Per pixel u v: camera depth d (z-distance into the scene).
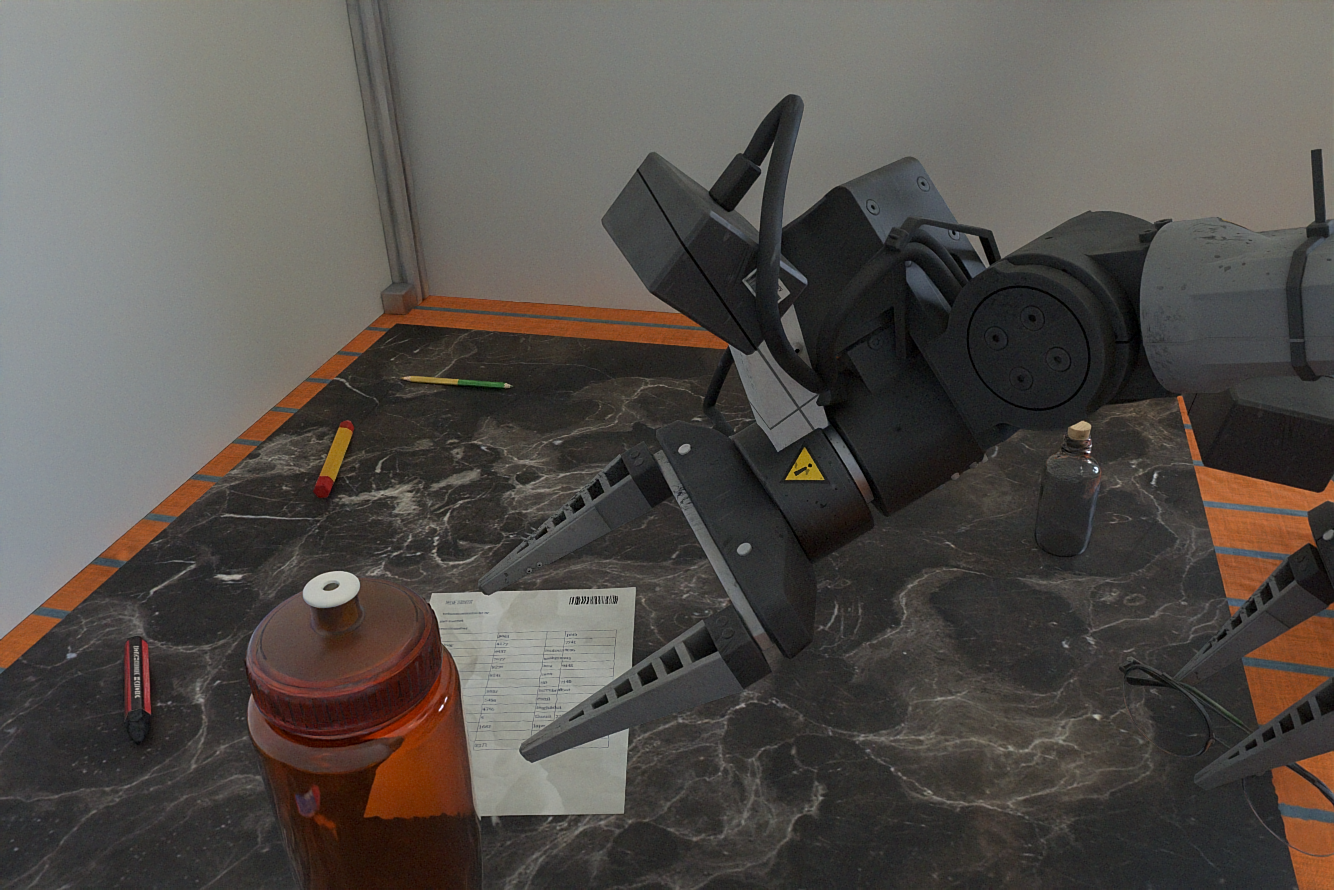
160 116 0.914
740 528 0.430
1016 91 1.059
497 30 1.160
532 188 1.235
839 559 0.852
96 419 0.878
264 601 0.835
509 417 1.066
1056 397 0.374
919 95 1.084
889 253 0.396
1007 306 0.374
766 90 1.119
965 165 1.104
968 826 0.632
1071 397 0.370
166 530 0.922
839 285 0.432
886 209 0.420
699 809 0.650
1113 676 0.731
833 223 0.423
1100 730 0.691
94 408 0.875
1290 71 0.993
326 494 0.952
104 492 0.894
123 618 0.824
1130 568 0.829
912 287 0.412
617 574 0.847
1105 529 0.872
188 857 0.634
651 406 1.074
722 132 1.151
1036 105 1.061
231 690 0.752
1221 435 0.438
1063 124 1.063
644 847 0.628
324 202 1.155
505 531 0.902
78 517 0.870
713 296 0.368
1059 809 0.639
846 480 0.430
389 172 1.245
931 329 0.412
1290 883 0.591
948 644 0.764
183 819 0.658
